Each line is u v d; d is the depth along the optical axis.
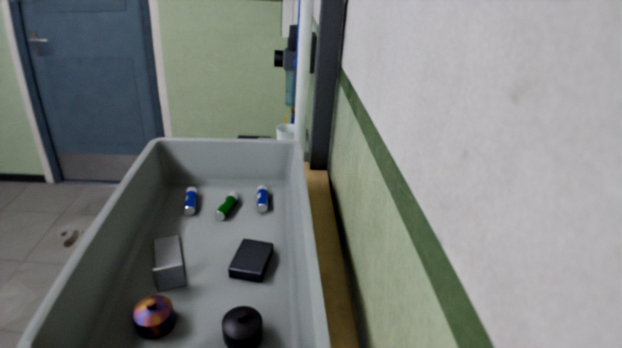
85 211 2.213
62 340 0.245
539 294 0.102
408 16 0.228
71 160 2.417
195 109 2.257
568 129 0.093
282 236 0.429
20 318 1.470
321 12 0.469
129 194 0.390
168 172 0.512
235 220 0.450
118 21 1.988
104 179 2.510
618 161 0.076
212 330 0.309
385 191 0.269
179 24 1.994
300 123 0.752
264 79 2.185
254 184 0.528
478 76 0.142
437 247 0.176
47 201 2.266
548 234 0.100
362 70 0.365
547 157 0.102
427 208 0.190
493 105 0.131
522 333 0.108
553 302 0.095
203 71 2.139
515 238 0.115
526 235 0.110
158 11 1.950
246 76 2.170
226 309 0.331
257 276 0.357
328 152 0.574
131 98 2.224
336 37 0.485
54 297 0.246
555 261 0.096
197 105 2.244
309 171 0.583
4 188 2.349
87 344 0.277
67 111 2.236
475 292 0.139
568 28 0.092
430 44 0.192
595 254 0.082
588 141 0.086
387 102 0.272
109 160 2.436
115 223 0.352
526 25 0.111
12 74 2.053
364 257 0.330
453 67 0.165
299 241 0.357
